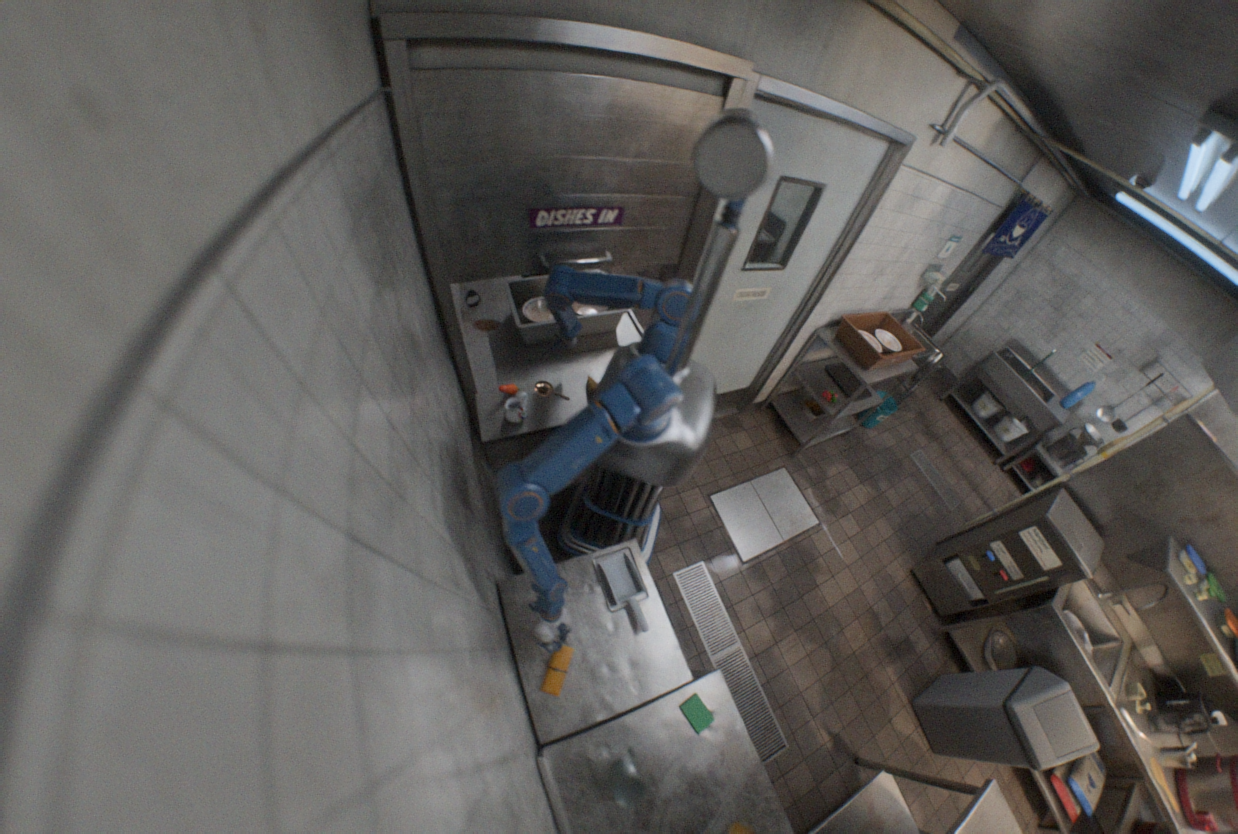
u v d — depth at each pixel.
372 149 0.489
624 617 1.021
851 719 1.447
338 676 0.184
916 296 2.282
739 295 1.669
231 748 0.089
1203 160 0.426
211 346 0.144
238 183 0.170
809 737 1.388
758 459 2.452
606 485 1.205
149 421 0.100
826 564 2.013
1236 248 0.727
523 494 0.621
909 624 1.800
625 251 1.144
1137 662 0.922
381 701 0.222
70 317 0.068
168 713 0.071
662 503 2.136
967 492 2.554
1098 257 1.961
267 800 0.091
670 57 0.684
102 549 0.069
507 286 1.645
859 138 1.131
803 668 1.611
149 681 0.069
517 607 0.990
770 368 2.284
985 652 1.510
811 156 1.147
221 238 0.153
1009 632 1.641
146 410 0.099
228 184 0.160
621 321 1.834
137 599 0.076
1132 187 0.869
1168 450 0.913
